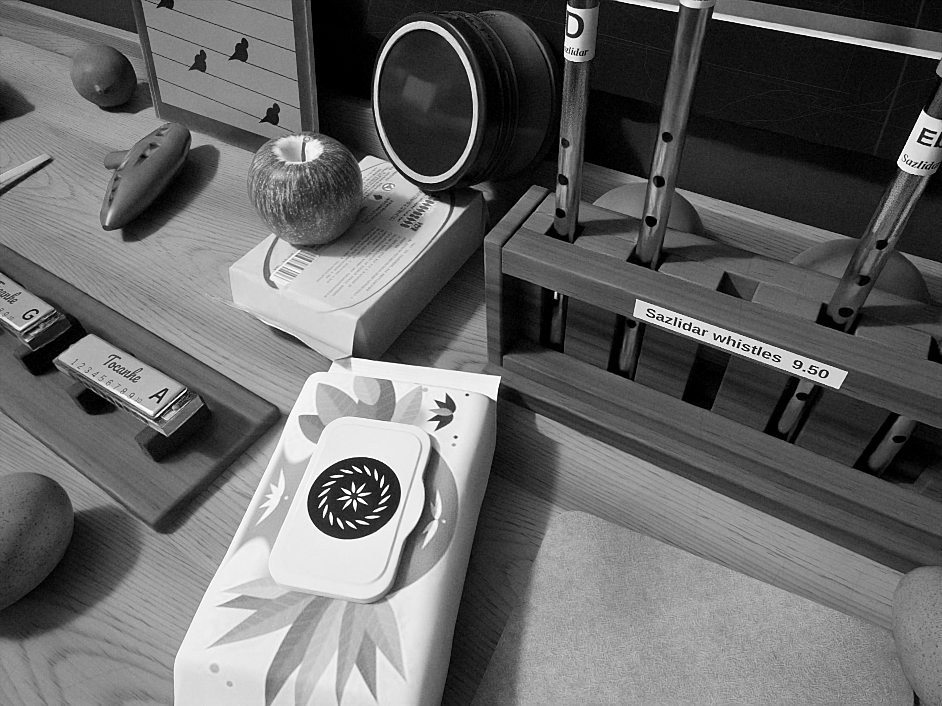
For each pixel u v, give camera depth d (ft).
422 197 1.681
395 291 1.485
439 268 1.637
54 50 2.762
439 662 0.963
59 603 1.185
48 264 1.832
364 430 1.157
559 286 1.183
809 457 1.214
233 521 1.281
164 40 2.140
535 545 1.224
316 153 1.459
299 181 1.402
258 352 1.579
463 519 1.093
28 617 1.170
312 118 1.966
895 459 1.208
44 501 1.151
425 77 1.515
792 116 1.431
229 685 0.934
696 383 1.343
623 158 1.791
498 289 1.274
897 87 1.293
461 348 1.563
